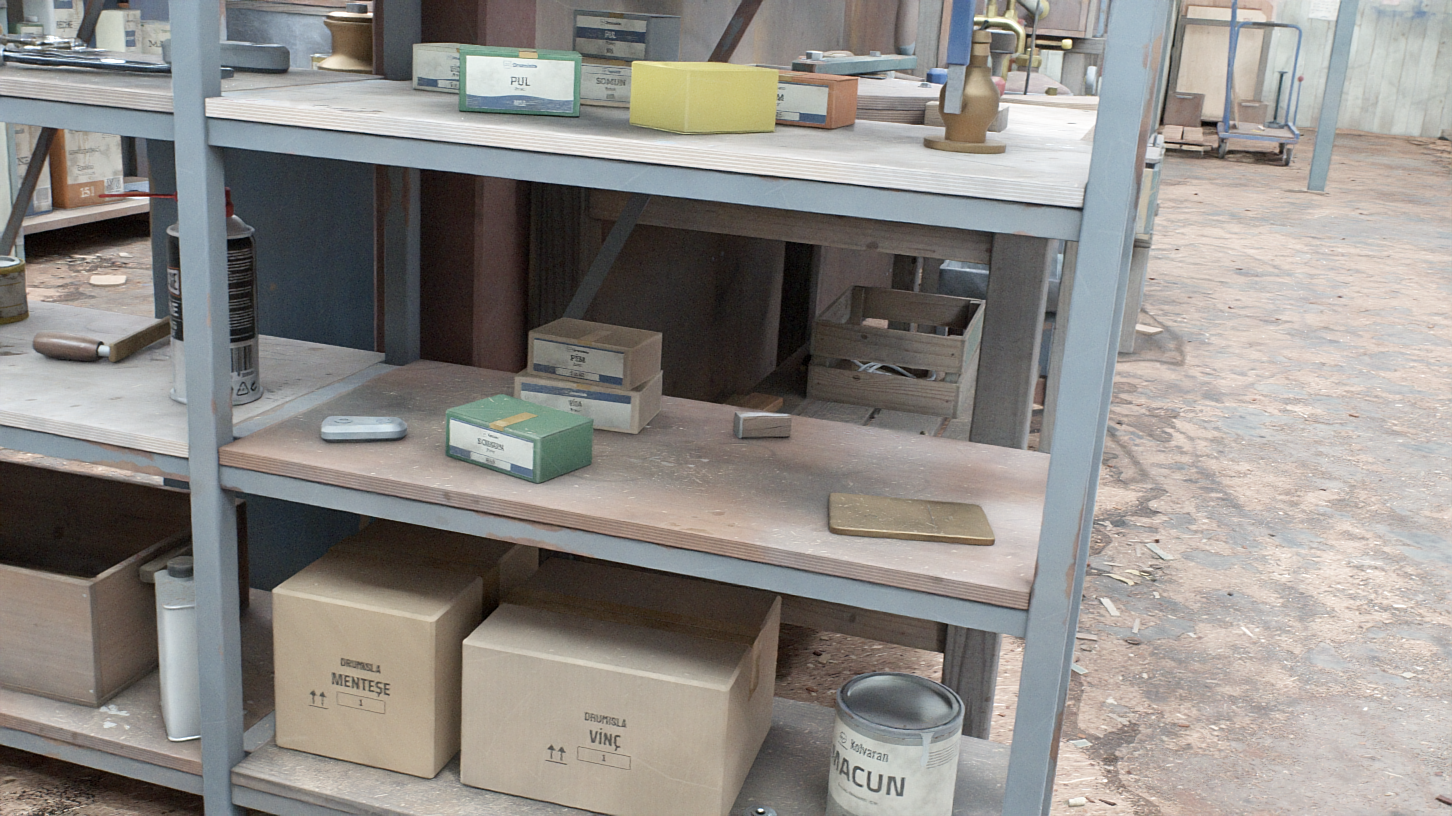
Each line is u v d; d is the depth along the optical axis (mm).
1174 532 2963
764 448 1634
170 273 1624
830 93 1504
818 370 2846
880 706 1555
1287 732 2166
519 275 1997
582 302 1817
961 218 1223
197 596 1571
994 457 1656
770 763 1712
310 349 1916
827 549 1353
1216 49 13651
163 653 1671
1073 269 3119
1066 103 2772
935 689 1600
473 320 1900
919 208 1232
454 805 1584
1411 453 3619
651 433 1660
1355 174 10140
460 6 1793
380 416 1656
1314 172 8887
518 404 1561
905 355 2791
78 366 1771
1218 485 3276
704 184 1284
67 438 1579
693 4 2607
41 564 2097
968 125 1386
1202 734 2143
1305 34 13869
